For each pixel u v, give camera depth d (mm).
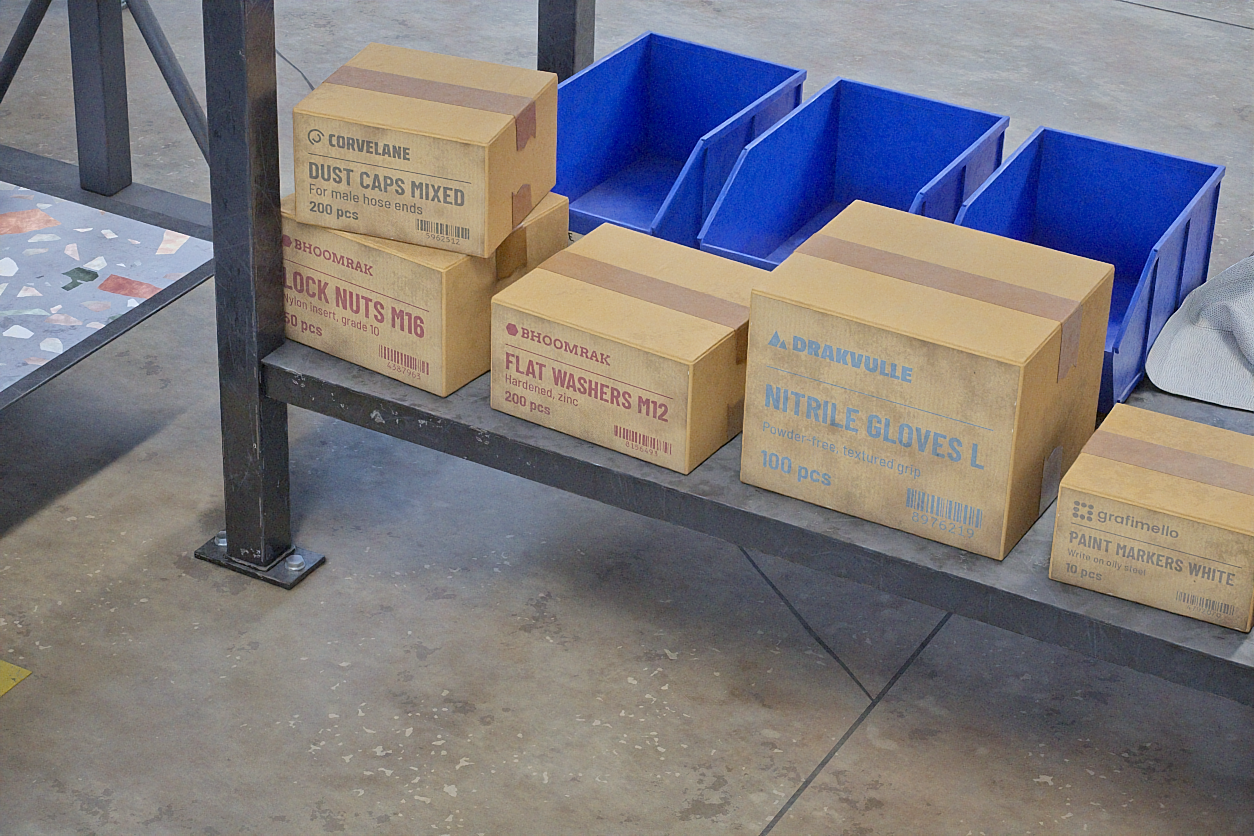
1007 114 4015
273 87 2697
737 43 4214
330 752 2667
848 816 2606
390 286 2729
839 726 2728
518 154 2722
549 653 2820
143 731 2687
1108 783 2662
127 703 2725
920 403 2492
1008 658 2836
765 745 2697
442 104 2712
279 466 2889
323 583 2917
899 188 3104
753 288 2530
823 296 2520
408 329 2737
